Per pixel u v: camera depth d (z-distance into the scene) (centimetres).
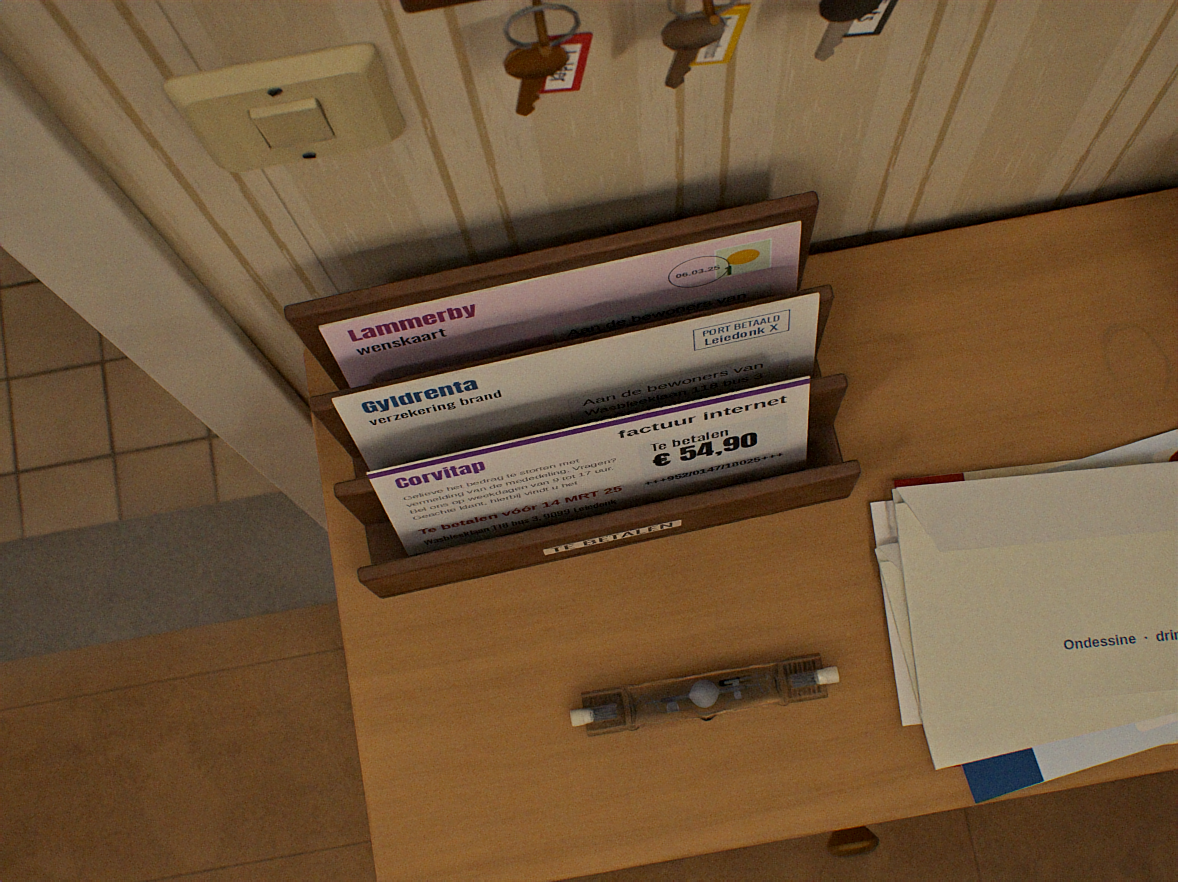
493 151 73.1
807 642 85.7
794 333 80.3
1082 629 83.7
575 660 86.0
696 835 83.8
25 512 174.3
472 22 61.7
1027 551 84.7
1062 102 79.0
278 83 61.9
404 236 80.9
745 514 85.5
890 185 85.7
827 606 86.0
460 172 74.7
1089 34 72.2
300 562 171.3
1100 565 84.4
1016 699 83.2
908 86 74.1
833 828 83.6
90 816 166.9
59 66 59.6
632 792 84.4
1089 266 89.4
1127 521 84.7
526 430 84.5
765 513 86.6
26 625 171.2
